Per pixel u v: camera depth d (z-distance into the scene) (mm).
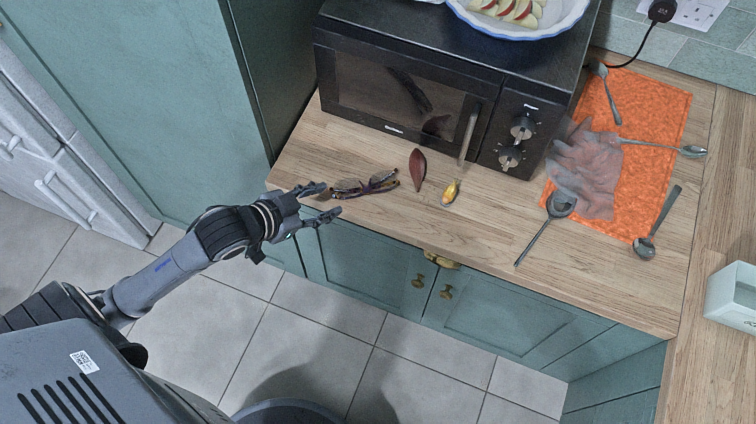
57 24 991
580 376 1574
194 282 1971
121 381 349
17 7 994
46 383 314
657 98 1221
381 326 1911
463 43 939
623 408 1215
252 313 1924
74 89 1221
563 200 1102
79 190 1554
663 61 1250
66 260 2002
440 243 1068
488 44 939
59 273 1980
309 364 1850
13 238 2037
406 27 954
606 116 1198
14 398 294
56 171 1469
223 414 697
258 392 1809
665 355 1108
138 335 1886
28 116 1277
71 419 304
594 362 1422
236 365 1846
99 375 342
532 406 1798
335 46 978
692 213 1102
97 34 966
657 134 1179
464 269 1221
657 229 1074
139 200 1787
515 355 1652
